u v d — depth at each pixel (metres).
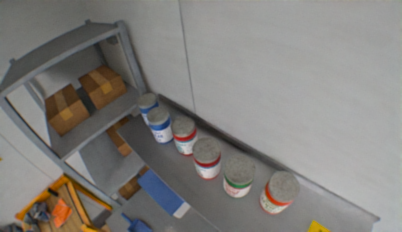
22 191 0.827
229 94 0.461
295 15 0.235
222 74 0.434
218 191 0.457
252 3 0.271
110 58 1.016
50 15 0.681
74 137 0.639
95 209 1.534
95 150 1.089
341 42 0.208
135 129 0.655
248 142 0.529
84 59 0.976
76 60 0.933
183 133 0.471
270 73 0.337
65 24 0.778
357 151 0.278
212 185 0.472
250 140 0.516
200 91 0.545
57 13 0.708
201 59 0.453
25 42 0.626
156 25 0.494
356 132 0.263
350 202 0.348
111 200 0.874
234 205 0.424
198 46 0.431
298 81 0.302
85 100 0.839
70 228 0.821
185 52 0.481
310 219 0.365
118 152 1.072
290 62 0.292
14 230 0.703
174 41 0.484
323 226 0.343
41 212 0.795
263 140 0.474
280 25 0.263
